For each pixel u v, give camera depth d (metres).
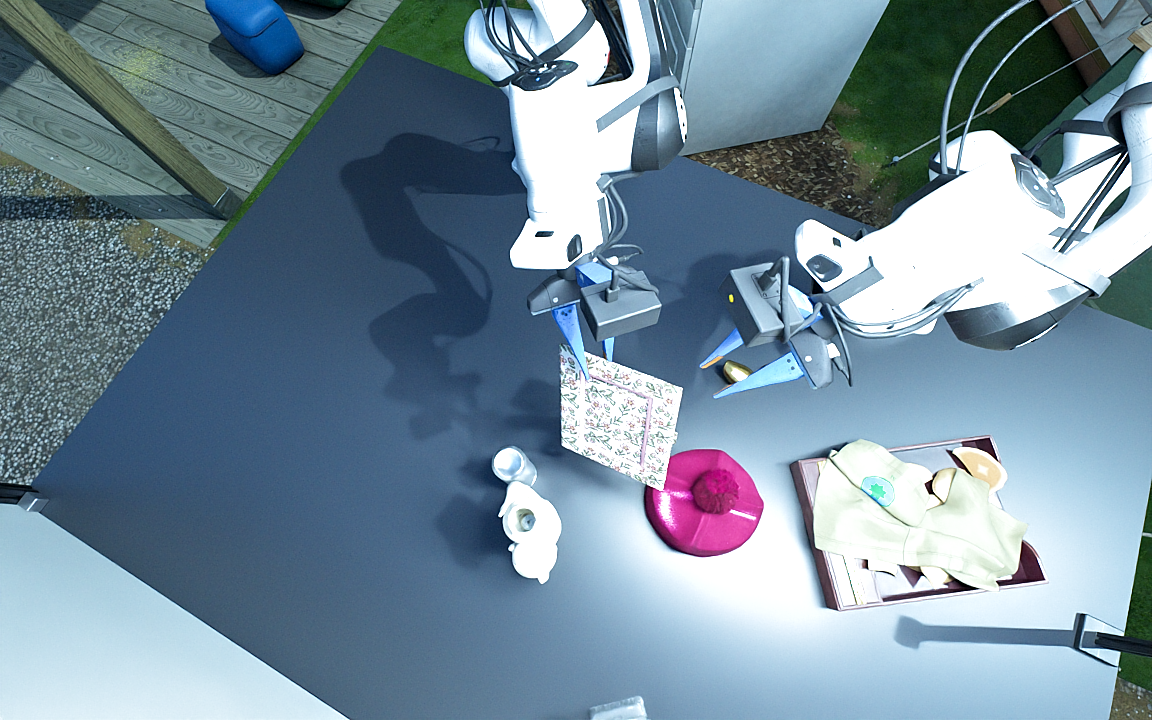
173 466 1.082
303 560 1.011
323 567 1.005
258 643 0.968
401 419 1.091
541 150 0.534
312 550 1.016
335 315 1.175
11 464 1.889
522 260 0.561
